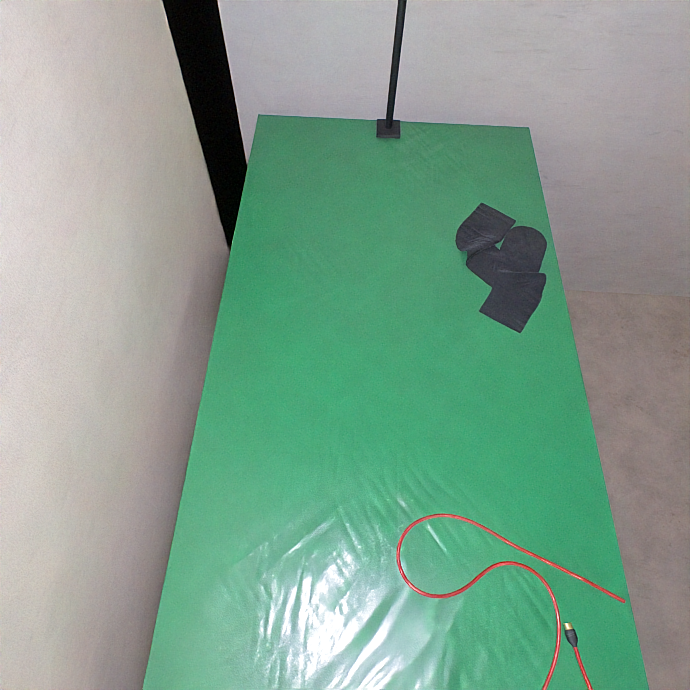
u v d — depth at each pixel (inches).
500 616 29.25
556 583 30.19
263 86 52.46
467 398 36.09
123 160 29.06
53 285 22.91
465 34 47.01
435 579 30.14
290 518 31.69
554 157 58.20
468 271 41.83
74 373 25.09
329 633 28.62
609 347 74.20
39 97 21.18
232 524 31.43
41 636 23.49
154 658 27.82
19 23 19.71
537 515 32.14
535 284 40.62
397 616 29.12
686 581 58.64
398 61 44.15
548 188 62.12
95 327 26.91
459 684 27.56
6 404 20.18
